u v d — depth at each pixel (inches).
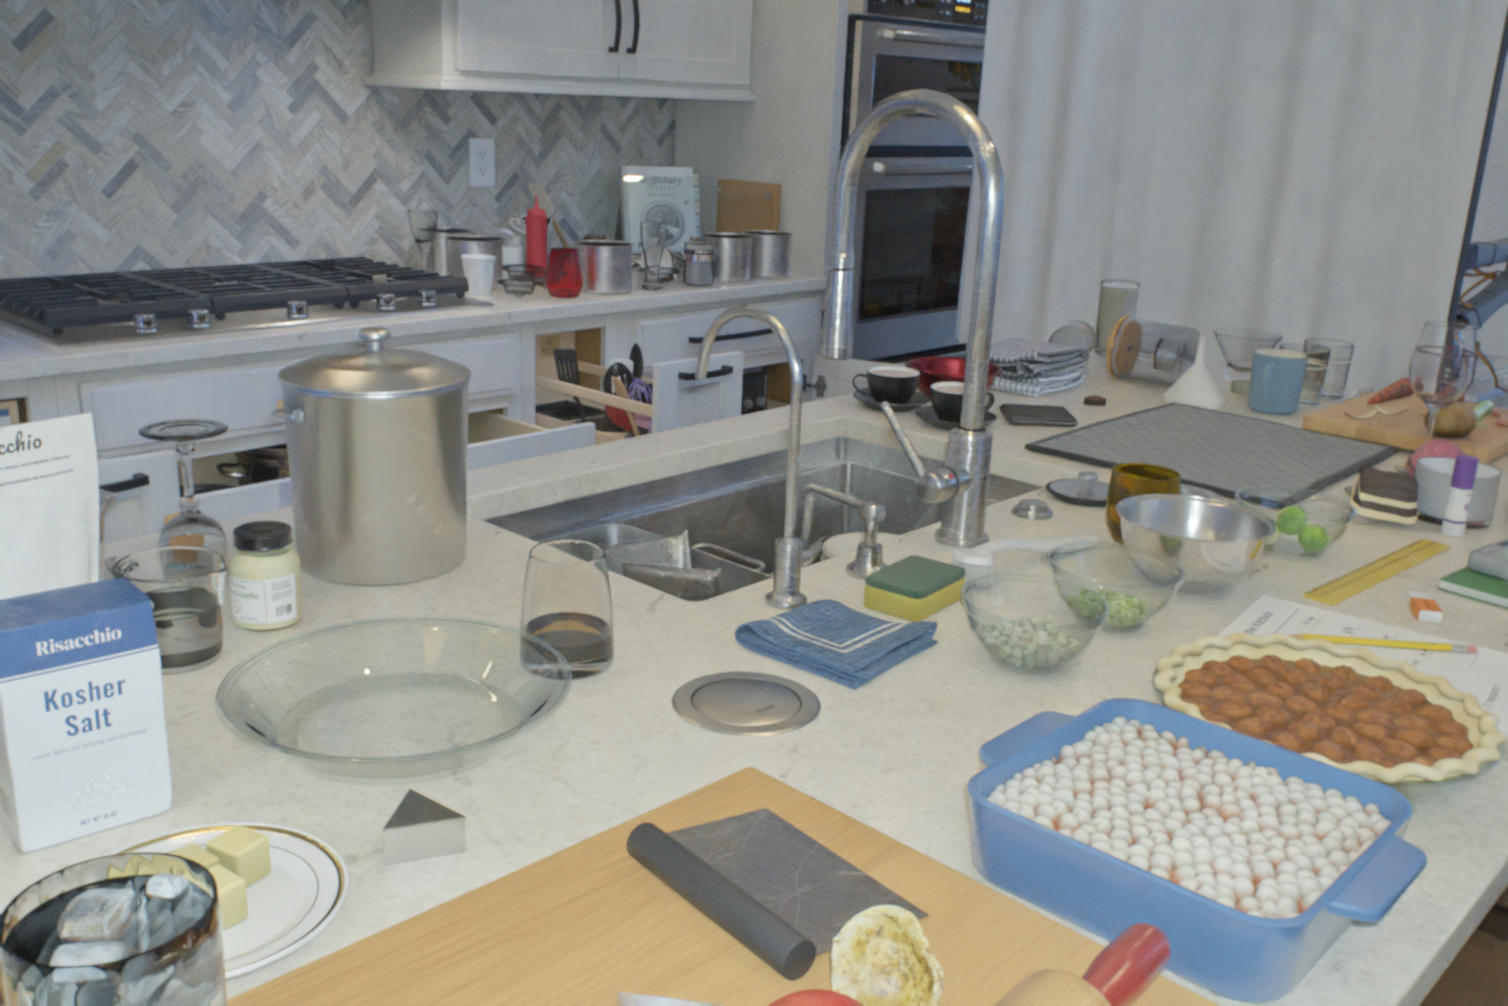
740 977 28.62
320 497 50.68
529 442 107.73
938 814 37.00
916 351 162.82
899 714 42.90
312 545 51.63
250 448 102.38
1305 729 39.60
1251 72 110.67
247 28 118.73
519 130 142.22
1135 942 27.52
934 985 26.96
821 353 63.02
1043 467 73.74
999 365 91.44
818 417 81.99
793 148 146.69
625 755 39.47
